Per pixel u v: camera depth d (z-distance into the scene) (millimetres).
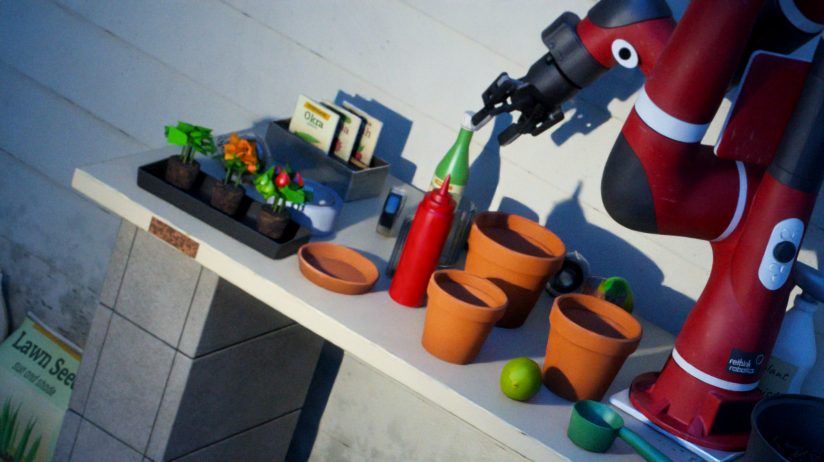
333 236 3760
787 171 3446
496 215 3720
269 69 4148
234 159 3625
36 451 4270
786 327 3687
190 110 4240
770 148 3457
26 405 4267
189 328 3728
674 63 3320
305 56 4113
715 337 3533
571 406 3544
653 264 3927
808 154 3430
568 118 3927
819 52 3389
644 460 3478
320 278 3572
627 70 3858
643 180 3405
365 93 4080
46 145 4392
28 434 4273
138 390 3801
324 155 3885
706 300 3546
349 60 4071
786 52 3484
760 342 3546
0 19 4367
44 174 4407
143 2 4225
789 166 3442
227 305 3749
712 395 3555
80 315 4459
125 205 3615
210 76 4200
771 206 3468
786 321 3688
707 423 3565
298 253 3601
